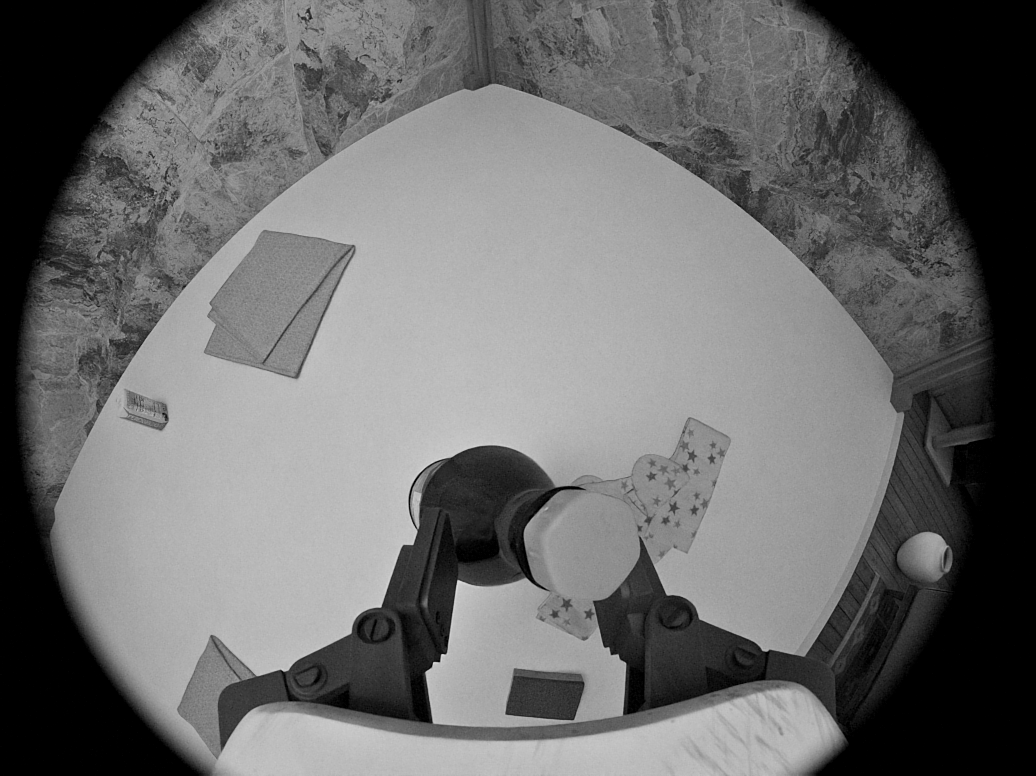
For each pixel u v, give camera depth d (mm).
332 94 444
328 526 347
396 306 430
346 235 480
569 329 411
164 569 315
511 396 388
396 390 395
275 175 498
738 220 473
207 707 234
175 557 324
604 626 78
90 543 314
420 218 480
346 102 481
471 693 282
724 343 400
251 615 305
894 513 947
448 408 386
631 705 53
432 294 433
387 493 359
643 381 388
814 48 168
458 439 375
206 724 218
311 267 445
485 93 625
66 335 272
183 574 316
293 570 329
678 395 381
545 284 432
